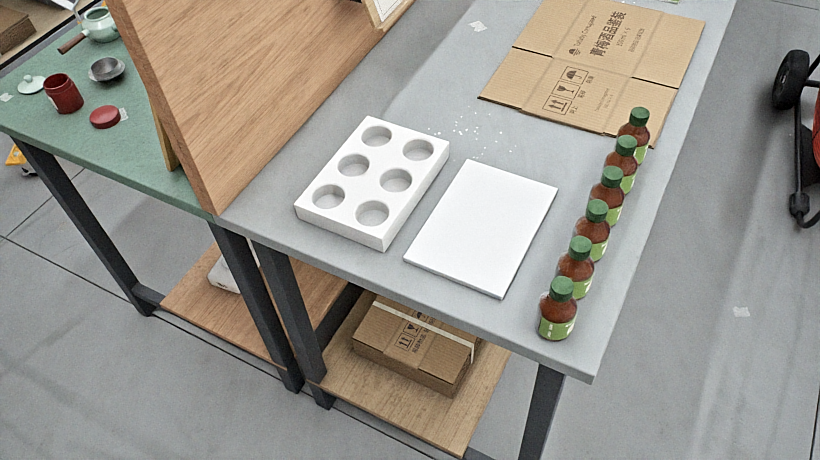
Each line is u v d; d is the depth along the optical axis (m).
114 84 1.288
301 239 1.002
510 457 1.554
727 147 2.178
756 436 1.552
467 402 1.483
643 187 1.029
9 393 1.744
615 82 1.189
